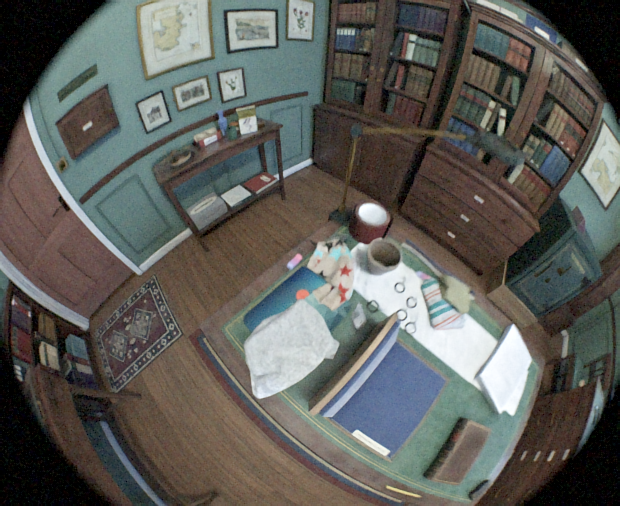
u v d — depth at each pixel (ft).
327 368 1.559
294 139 6.272
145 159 3.046
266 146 5.626
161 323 3.789
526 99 1.580
